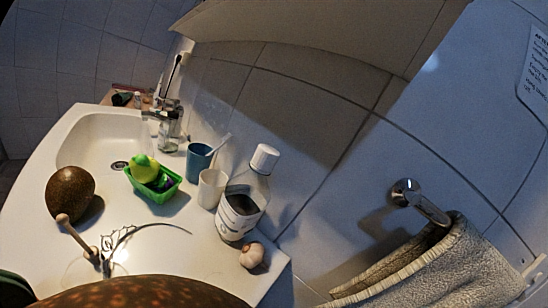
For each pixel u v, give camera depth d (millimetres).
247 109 286
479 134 89
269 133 261
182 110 380
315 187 224
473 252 53
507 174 64
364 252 187
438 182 128
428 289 73
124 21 349
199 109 407
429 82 118
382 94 157
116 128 314
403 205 148
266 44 246
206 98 379
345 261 205
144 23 467
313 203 229
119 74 552
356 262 194
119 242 103
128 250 105
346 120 189
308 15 119
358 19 91
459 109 101
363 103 173
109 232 100
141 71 687
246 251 194
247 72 279
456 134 109
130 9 324
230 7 145
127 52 508
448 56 94
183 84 500
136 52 563
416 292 80
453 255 62
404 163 153
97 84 443
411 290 84
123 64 536
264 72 255
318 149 216
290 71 225
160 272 114
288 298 287
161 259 129
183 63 473
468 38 67
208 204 252
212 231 225
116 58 466
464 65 83
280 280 291
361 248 190
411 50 86
